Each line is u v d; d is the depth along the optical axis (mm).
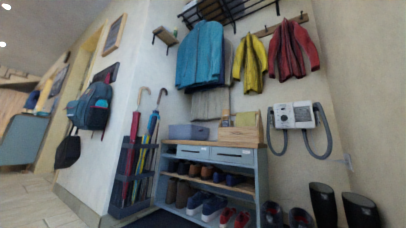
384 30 384
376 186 503
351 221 500
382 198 476
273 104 1067
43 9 2131
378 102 442
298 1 1173
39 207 938
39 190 1225
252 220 811
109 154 856
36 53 3289
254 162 700
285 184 898
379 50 412
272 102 1074
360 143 583
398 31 340
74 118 879
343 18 609
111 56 1319
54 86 2623
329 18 768
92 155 983
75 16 2231
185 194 952
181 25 1512
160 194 1033
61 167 1094
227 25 1552
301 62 988
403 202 385
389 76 384
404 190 376
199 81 1126
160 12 1255
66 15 2219
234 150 772
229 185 742
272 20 1261
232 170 1088
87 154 1033
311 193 602
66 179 1130
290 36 1058
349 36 575
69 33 2605
